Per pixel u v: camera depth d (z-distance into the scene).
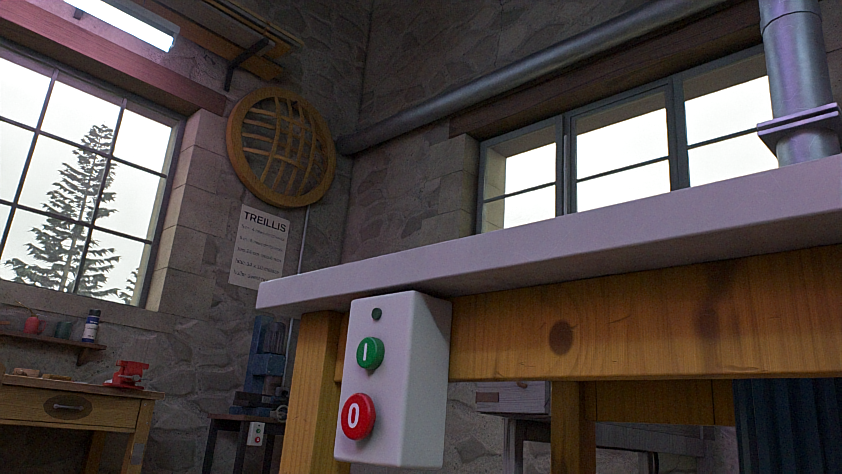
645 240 0.362
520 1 4.466
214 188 4.388
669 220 0.355
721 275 0.375
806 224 0.315
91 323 3.568
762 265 0.360
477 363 0.487
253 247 4.536
